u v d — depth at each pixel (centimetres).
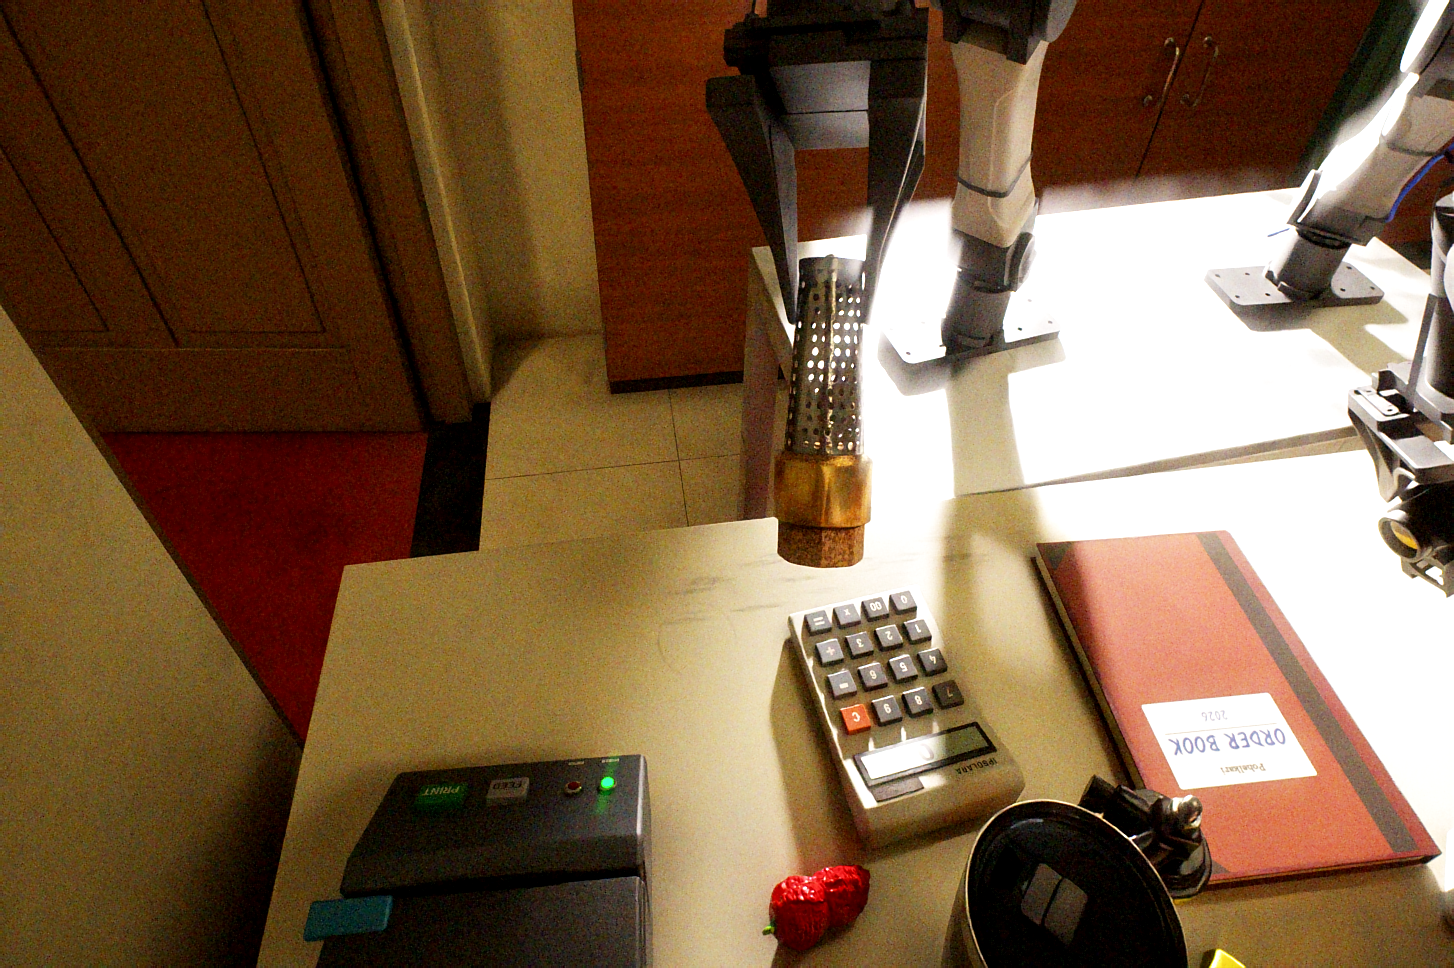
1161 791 48.9
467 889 35.7
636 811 38.5
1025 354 83.9
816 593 60.1
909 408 77.6
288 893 45.2
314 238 148.0
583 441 180.9
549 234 187.1
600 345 204.4
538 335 204.8
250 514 163.7
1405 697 55.8
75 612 43.6
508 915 33.9
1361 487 69.4
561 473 174.1
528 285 195.0
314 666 141.0
